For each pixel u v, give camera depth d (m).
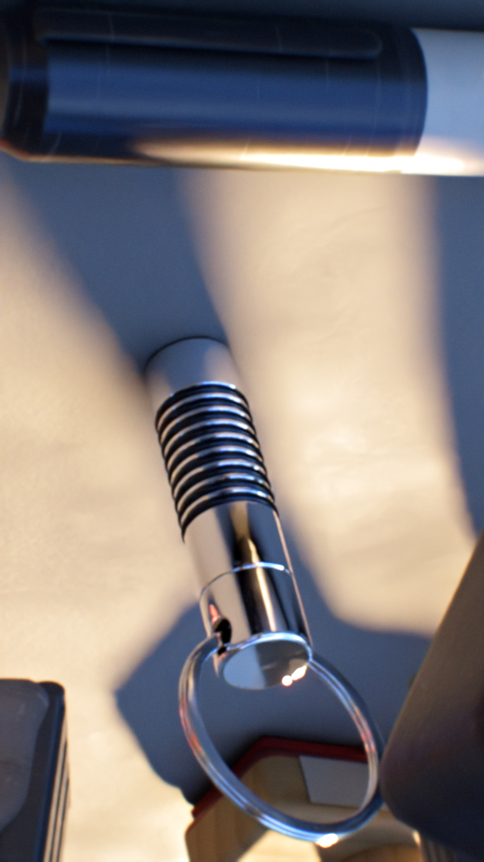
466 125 0.282
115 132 0.268
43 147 0.268
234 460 0.315
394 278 0.327
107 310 0.320
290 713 0.413
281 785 0.408
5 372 0.325
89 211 0.304
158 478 0.352
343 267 0.323
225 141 0.273
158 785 0.423
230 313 0.326
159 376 0.326
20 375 0.327
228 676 0.304
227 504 0.311
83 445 0.342
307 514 0.367
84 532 0.358
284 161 0.278
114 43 0.266
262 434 0.349
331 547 0.375
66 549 0.361
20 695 0.255
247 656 0.301
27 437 0.338
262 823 0.286
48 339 0.322
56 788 0.246
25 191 0.299
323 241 0.318
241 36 0.270
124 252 0.312
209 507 0.312
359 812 0.295
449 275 0.329
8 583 0.365
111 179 0.300
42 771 0.244
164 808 0.430
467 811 0.109
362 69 0.276
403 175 0.311
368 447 0.357
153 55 0.267
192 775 0.423
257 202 0.309
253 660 0.302
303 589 0.383
